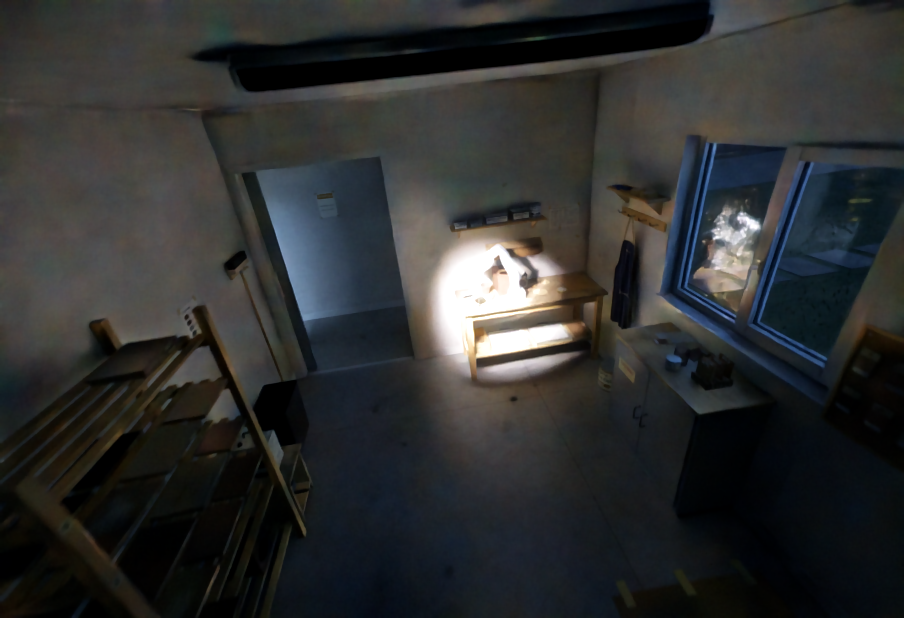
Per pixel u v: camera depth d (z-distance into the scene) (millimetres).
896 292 1474
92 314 1745
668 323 2752
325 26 769
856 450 1697
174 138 2586
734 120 2014
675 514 2382
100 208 1885
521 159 3437
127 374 1521
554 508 2546
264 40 837
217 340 1838
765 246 2024
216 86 1544
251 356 3198
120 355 1653
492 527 2474
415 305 3950
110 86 1330
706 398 2068
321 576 2317
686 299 2708
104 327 1735
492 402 3513
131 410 1365
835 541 1863
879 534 1680
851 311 1689
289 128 3085
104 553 1118
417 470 2928
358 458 3088
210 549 1693
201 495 1628
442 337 4166
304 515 2686
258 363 3309
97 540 1211
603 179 3393
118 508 1303
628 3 888
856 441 1665
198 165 2828
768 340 2092
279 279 3753
